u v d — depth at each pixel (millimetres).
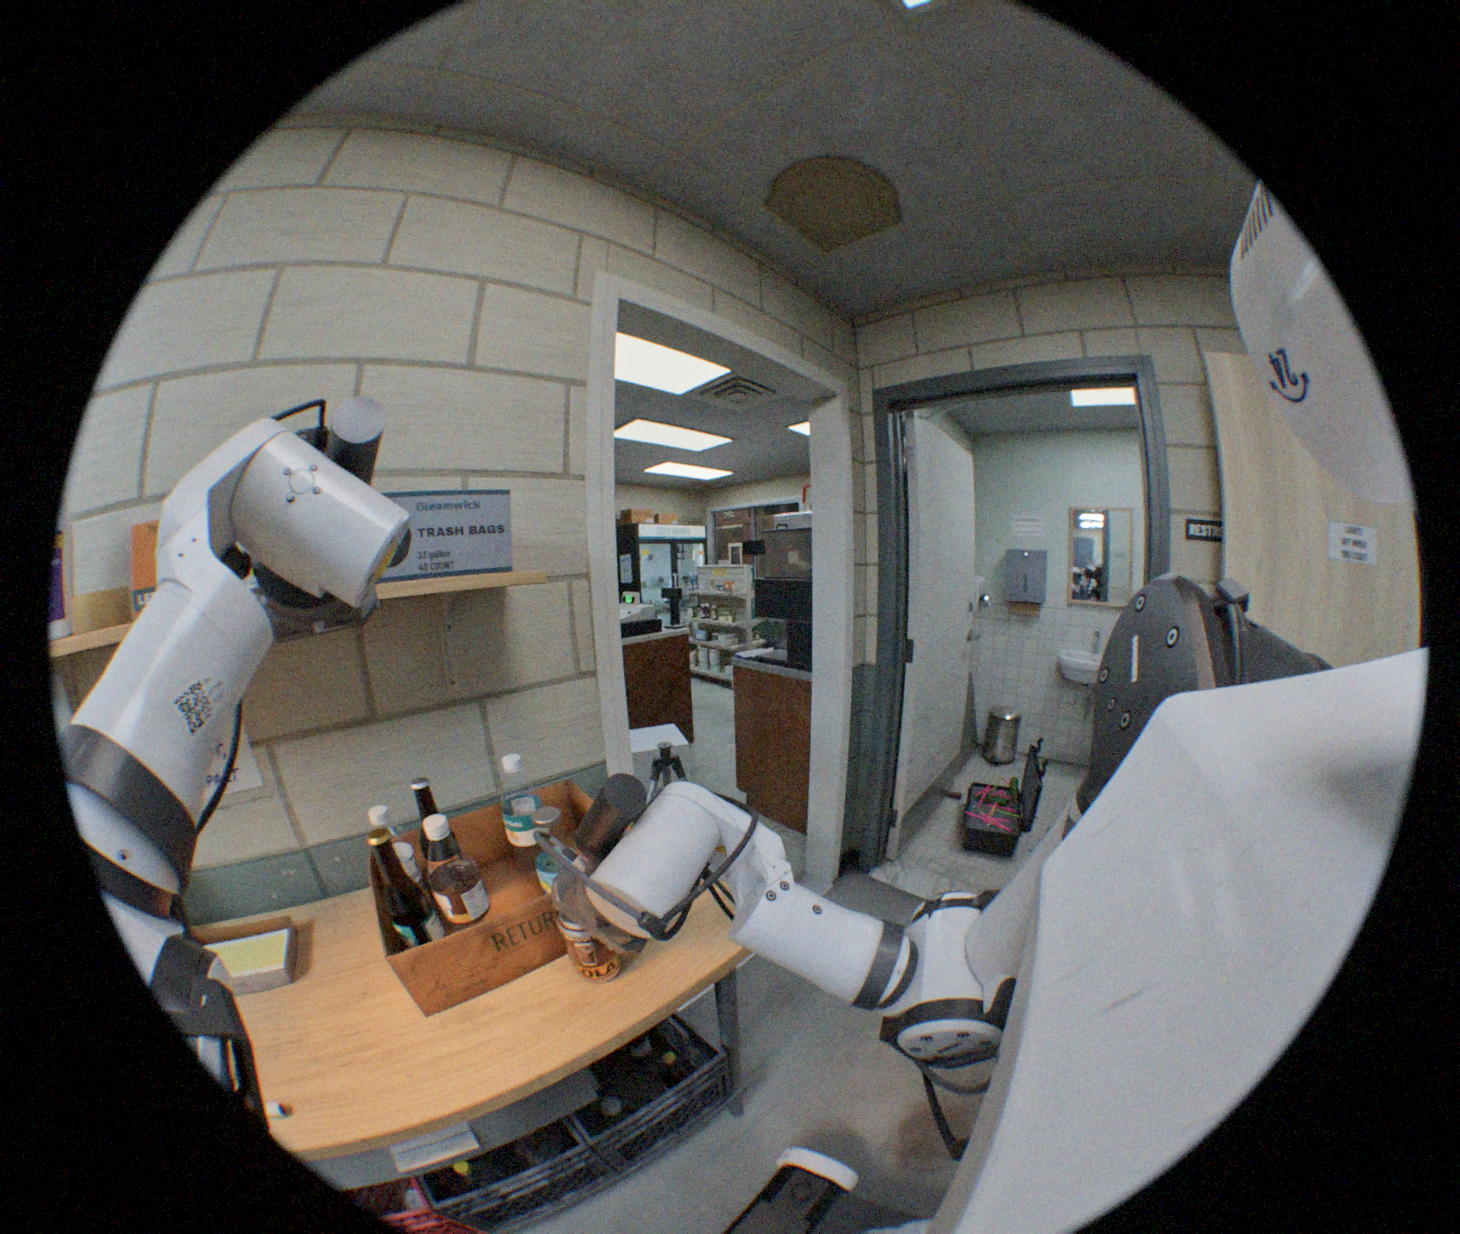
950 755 2255
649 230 778
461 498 495
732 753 3139
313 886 440
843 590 1511
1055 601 2503
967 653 2250
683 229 845
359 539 167
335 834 486
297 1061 155
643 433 3790
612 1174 394
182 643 74
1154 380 771
